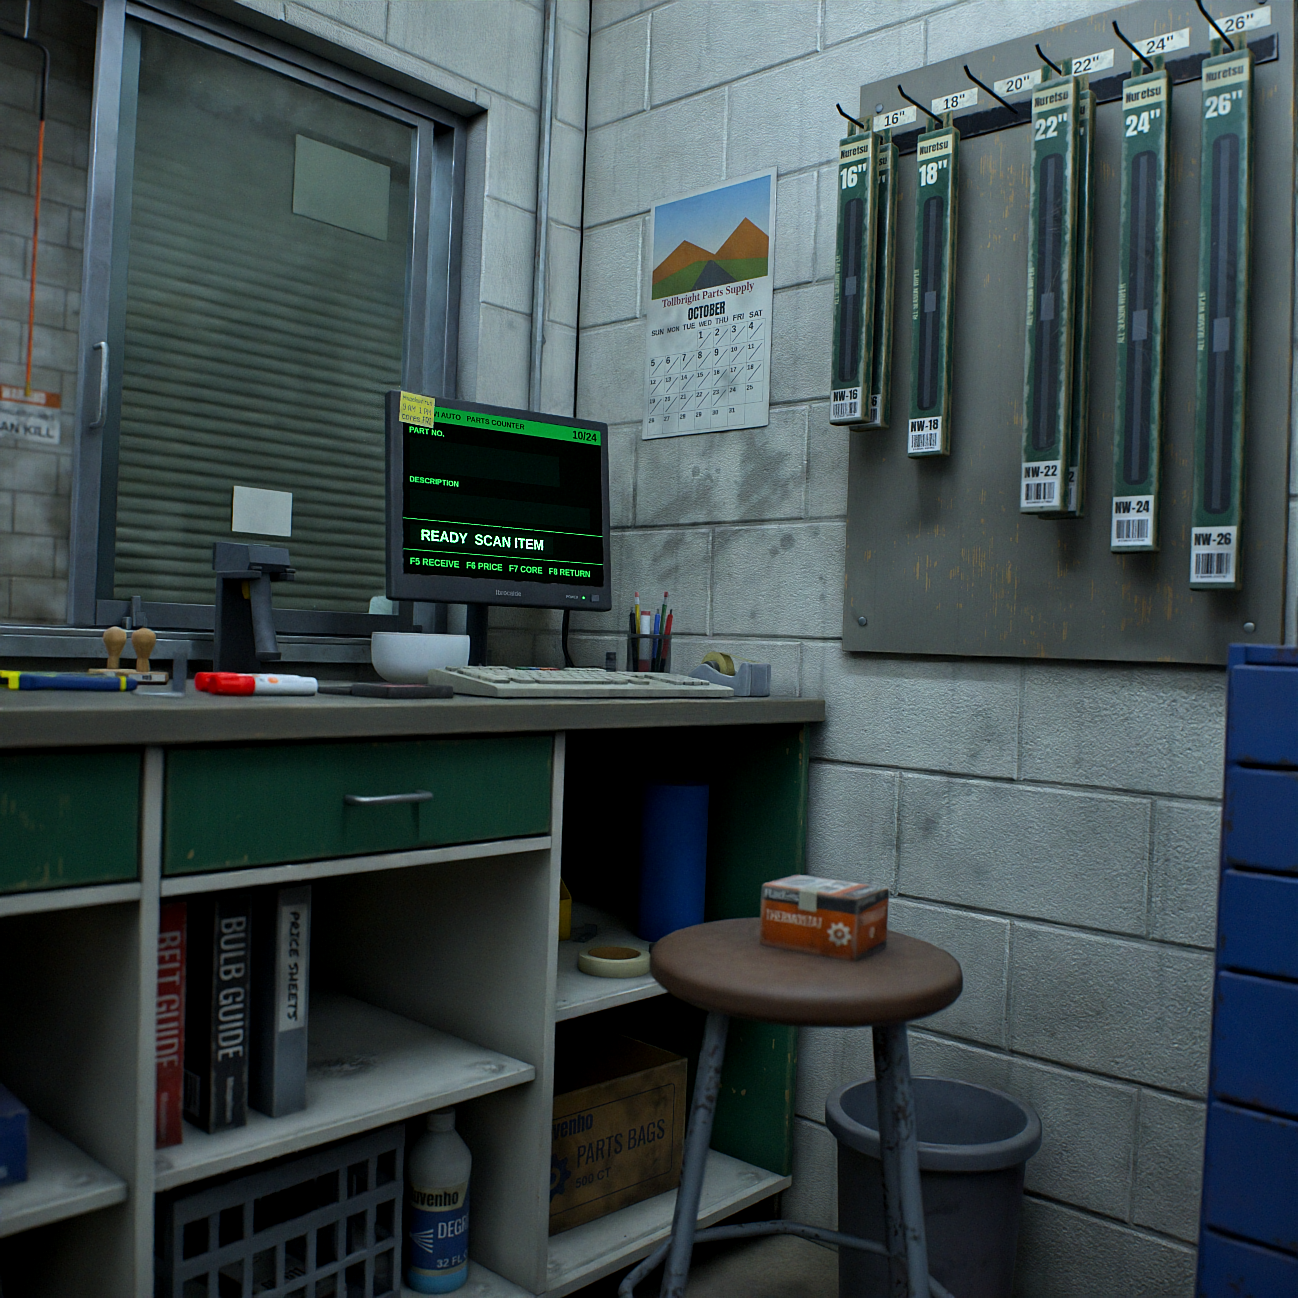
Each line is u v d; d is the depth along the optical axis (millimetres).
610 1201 1906
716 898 2178
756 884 2120
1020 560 1843
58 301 5998
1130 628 1729
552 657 2493
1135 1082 1727
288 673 2056
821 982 1279
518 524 2112
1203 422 1607
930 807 1957
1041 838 1831
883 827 2013
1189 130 1683
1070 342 1688
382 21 2146
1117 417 1685
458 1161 1657
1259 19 1620
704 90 2306
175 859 1262
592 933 2128
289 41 2083
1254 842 1186
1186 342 1683
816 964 1346
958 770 1924
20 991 1444
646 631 2222
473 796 1549
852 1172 1692
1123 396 1680
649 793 2104
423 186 2314
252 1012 1467
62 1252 1358
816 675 2109
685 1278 1311
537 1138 1656
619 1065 2127
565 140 2476
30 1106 1421
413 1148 1676
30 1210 1175
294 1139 1389
